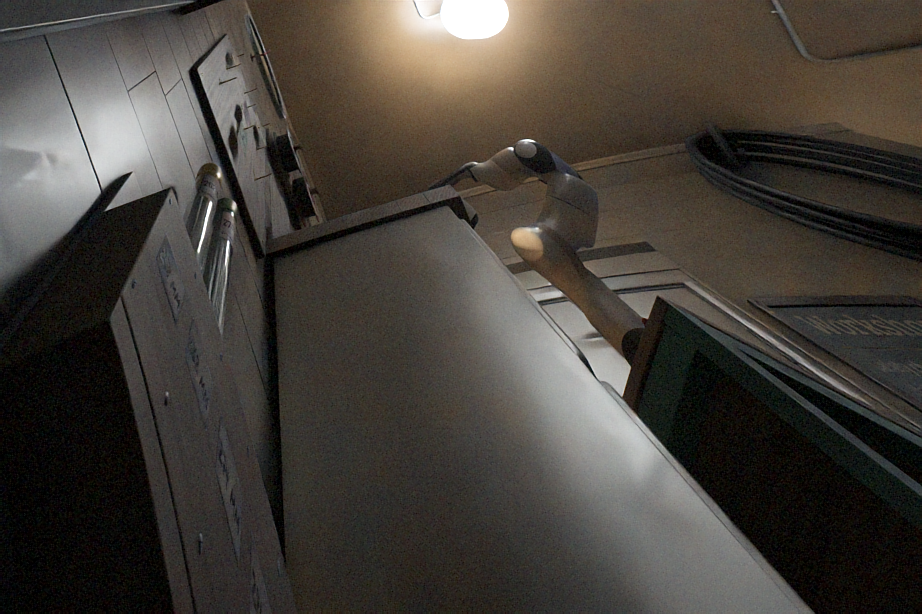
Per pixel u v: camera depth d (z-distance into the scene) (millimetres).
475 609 367
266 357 577
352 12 2783
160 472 184
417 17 2758
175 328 225
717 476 747
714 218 2114
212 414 240
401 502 417
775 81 2662
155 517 177
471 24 2317
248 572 238
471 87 2757
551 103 2732
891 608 743
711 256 1952
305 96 2828
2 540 180
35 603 180
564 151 2741
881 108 2647
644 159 2552
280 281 696
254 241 696
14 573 180
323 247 736
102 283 201
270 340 621
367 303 598
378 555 398
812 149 2413
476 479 416
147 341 197
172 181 452
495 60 2740
